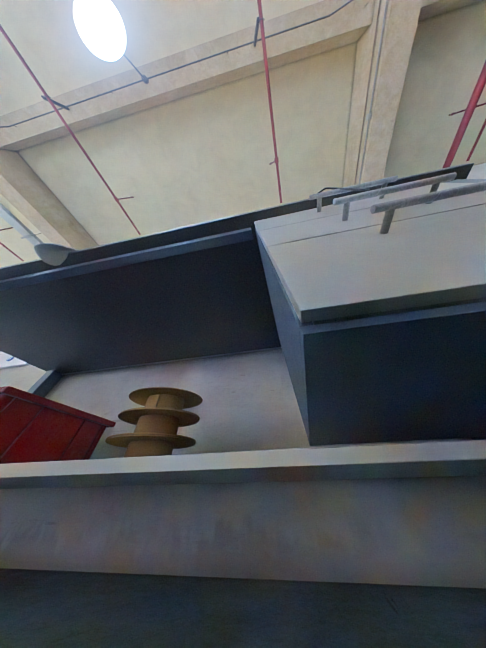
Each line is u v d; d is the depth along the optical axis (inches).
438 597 14.15
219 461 9.30
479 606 12.98
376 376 8.72
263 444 26.60
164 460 9.82
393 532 18.36
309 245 10.95
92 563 20.67
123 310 30.66
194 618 12.39
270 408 30.51
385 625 11.38
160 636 10.90
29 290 27.37
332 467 9.17
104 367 44.35
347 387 9.62
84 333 34.88
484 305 5.71
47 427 21.82
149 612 13.11
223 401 33.15
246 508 21.74
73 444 23.90
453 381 9.28
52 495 26.71
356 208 16.05
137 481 16.61
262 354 40.14
